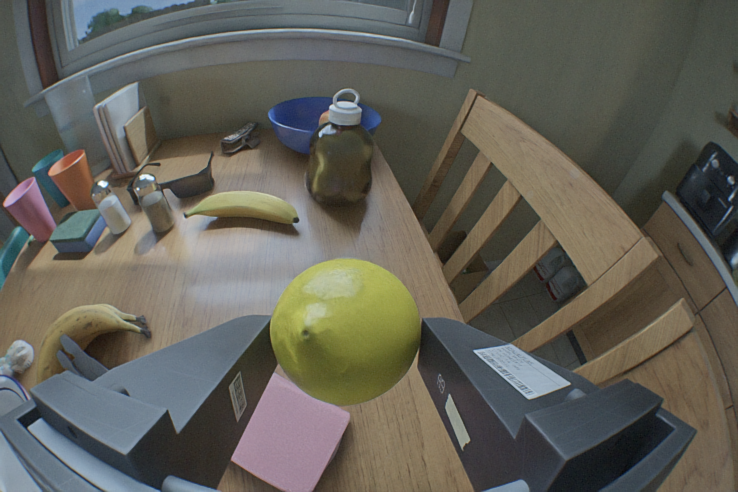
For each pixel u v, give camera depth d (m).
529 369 0.057
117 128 0.312
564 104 0.595
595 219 0.203
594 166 0.832
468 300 0.419
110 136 0.308
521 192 0.311
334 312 0.077
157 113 0.458
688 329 0.082
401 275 0.301
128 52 0.355
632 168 0.860
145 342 0.202
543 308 1.185
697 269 0.365
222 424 0.051
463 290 0.928
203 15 0.365
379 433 0.183
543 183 0.274
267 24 0.420
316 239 0.325
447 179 0.794
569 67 0.491
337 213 0.363
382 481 0.154
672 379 0.086
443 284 0.299
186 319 0.229
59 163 0.240
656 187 0.727
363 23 0.455
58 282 0.214
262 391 0.083
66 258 0.241
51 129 0.347
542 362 0.060
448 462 0.166
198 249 0.291
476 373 0.059
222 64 0.424
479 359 0.067
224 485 0.134
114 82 0.352
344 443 0.175
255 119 0.544
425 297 0.284
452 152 0.483
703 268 0.339
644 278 0.611
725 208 0.244
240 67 0.440
